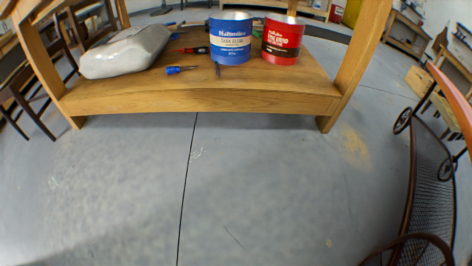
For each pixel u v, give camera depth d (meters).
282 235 0.415
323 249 0.375
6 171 0.395
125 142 0.607
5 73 0.680
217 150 0.596
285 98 0.505
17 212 0.289
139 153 0.578
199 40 0.732
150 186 0.501
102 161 0.545
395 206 0.421
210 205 0.474
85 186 0.471
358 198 0.467
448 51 1.003
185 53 0.637
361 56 0.360
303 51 0.691
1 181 0.335
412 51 2.087
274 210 0.464
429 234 0.128
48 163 0.505
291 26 0.454
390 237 0.349
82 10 1.666
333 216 0.438
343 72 0.464
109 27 0.920
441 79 0.234
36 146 0.558
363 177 0.517
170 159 0.568
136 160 0.559
